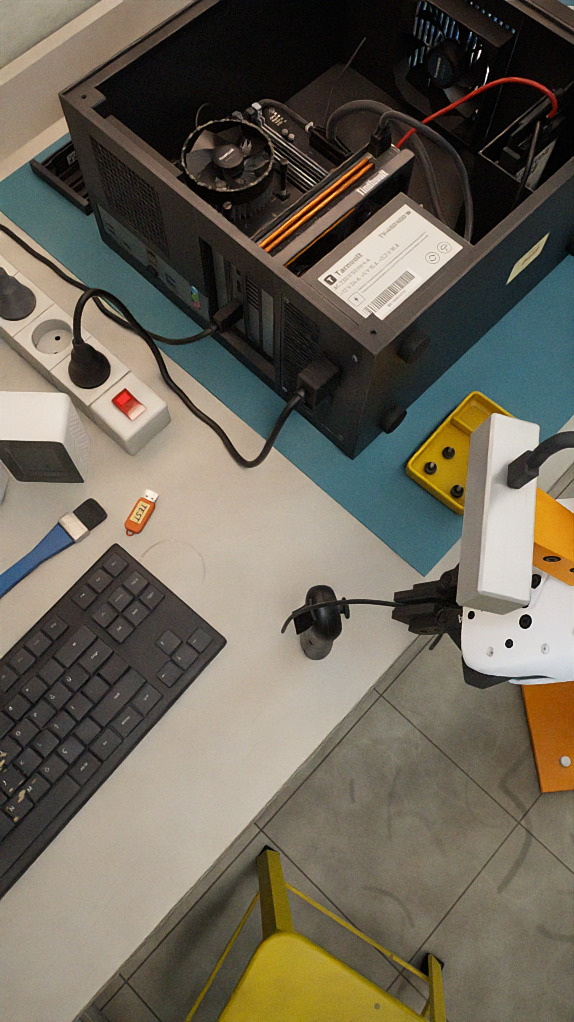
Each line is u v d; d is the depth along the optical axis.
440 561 0.730
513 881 1.411
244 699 0.685
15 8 0.806
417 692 1.527
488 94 0.796
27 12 0.819
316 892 1.404
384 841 1.433
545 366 0.800
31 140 0.903
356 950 1.372
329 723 0.679
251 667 0.695
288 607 0.714
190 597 0.717
